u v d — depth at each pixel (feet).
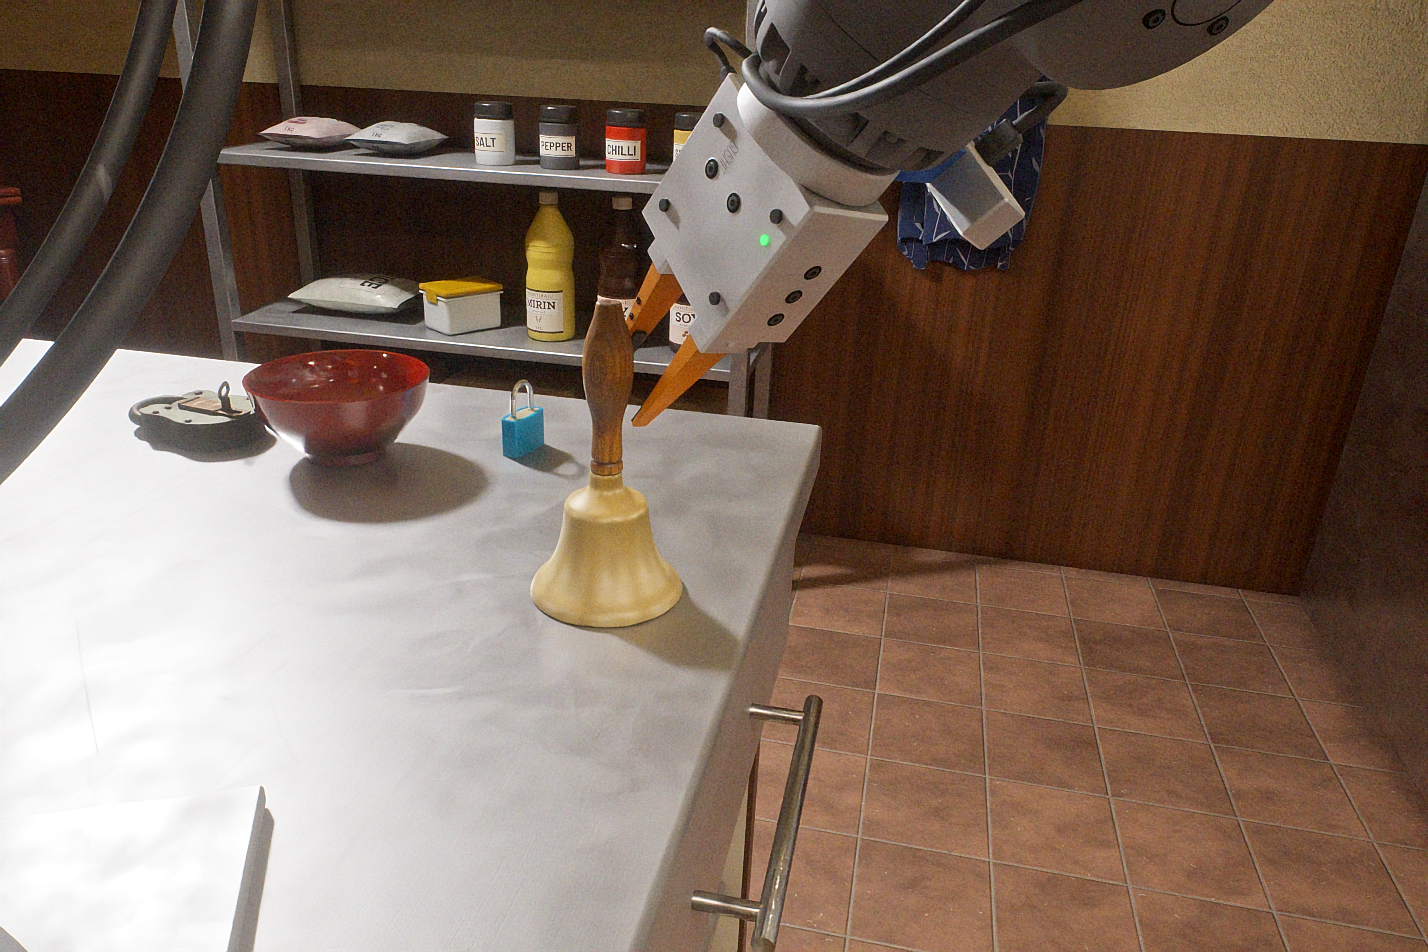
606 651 1.651
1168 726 6.192
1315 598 7.112
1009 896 4.891
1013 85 1.170
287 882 1.180
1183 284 7.114
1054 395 7.594
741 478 2.330
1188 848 5.237
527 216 7.942
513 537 2.013
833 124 1.212
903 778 5.655
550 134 6.673
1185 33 0.980
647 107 7.437
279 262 8.553
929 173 1.487
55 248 0.433
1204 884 5.011
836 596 7.504
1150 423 7.522
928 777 5.671
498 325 7.522
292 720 1.456
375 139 6.967
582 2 7.259
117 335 0.438
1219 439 7.459
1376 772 5.862
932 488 8.074
